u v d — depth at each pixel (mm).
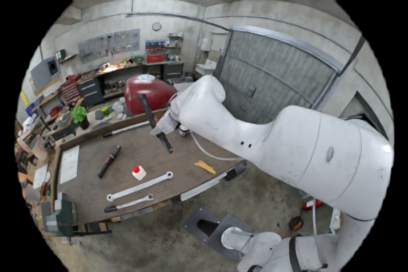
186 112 155
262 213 1215
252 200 1348
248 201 1332
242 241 258
